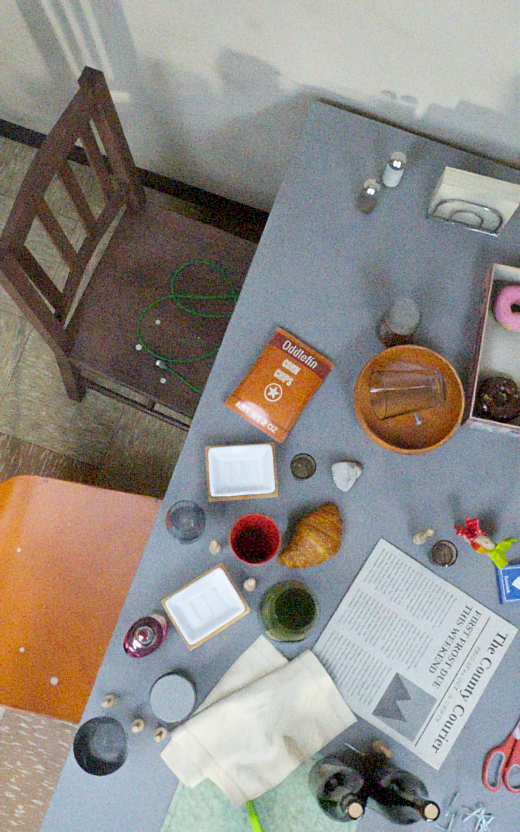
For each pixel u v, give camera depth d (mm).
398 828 1641
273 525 1640
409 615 1714
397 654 1699
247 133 2216
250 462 1744
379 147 1919
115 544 2003
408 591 1724
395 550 1739
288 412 1760
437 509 1765
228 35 1887
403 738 1668
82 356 2092
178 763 1643
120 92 2239
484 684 1694
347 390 1806
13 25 2125
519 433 1767
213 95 2112
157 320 2117
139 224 2165
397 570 1731
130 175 2032
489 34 1631
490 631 1715
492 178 1775
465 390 1817
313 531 1692
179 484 1753
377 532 1750
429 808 1368
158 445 2519
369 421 1771
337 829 1632
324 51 1830
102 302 2121
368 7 1672
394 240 1877
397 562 1734
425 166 1915
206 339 2113
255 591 1717
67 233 2636
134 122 2352
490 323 1846
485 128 1884
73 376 2252
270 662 1688
